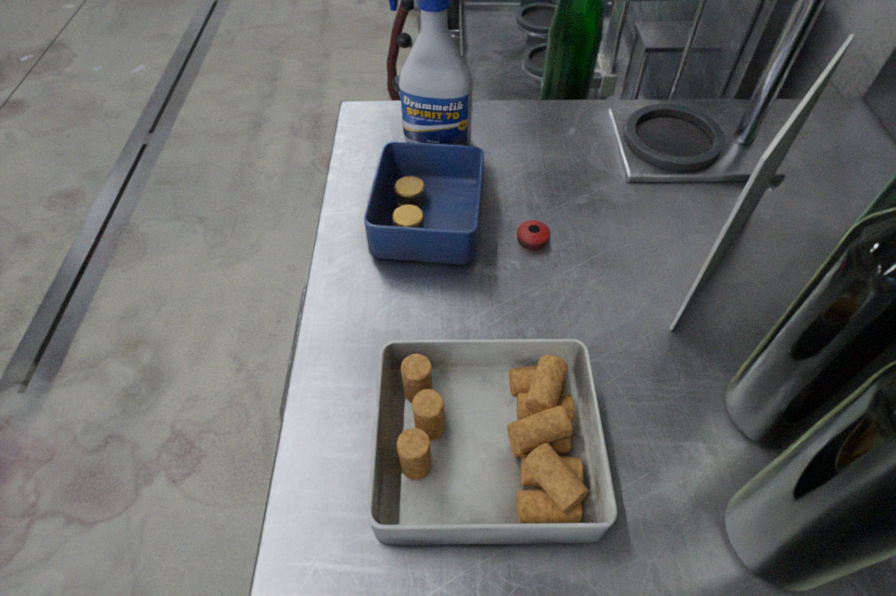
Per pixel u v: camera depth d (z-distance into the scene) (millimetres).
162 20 2565
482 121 727
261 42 2455
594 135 710
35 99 2198
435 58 603
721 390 496
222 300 1617
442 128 662
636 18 1325
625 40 1388
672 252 593
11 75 2296
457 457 456
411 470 427
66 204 1850
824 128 719
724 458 459
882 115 725
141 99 2201
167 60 2367
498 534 395
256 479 1307
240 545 1221
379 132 713
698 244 600
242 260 1707
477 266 581
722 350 521
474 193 642
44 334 1546
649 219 622
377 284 566
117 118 2128
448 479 445
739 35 860
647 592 400
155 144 2036
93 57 2379
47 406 1417
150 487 1296
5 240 1754
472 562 412
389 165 643
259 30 2515
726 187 653
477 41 1390
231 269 1686
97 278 1664
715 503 438
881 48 769
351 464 455
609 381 501
